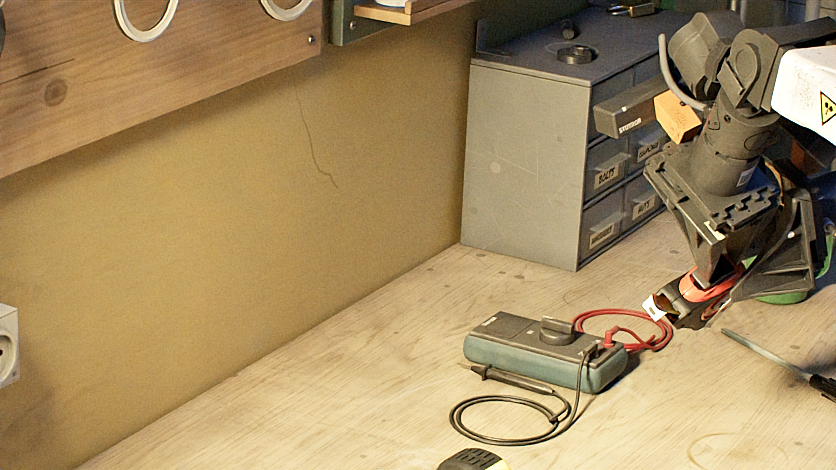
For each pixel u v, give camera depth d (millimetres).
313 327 2163
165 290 1891
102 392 1834
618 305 2252
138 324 1863
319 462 1848
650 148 2474
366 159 2187
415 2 2017
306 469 1833
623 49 2403
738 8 2865
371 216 2226
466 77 2360
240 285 2011
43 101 1629
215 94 1856
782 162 1842
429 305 2226
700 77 1675
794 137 1761
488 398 1992
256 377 2021
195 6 1794
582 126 2281
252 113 1960
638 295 2284
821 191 1816
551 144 2309
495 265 2354
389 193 2252
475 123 2353
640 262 2386
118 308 1828
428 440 1903
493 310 2221
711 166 1697
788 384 2064
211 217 1936
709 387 2049
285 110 2014
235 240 1984
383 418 1945
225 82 1866
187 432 1893
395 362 2074
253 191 1994
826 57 1564
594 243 2376
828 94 1536
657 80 1776
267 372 2034
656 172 1748
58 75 1639
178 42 1783
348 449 1877
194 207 1905
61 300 1747
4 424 1710
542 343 2049
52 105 1641
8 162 1606
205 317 1965
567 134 2294
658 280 2332
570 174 2307
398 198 2274
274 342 2096
